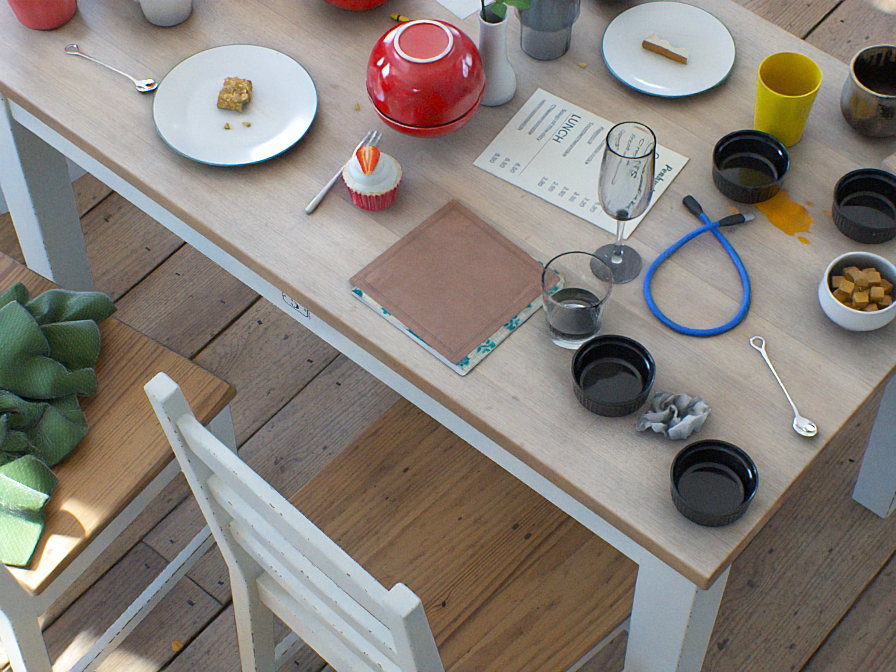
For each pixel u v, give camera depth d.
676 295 2.020
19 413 2.246
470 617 2.112
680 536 1.841
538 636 2.098
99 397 2.295
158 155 2.145
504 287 2.022
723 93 2.200
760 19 2.274
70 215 2.567
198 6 2.291
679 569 1.840
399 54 2.035
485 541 2.171
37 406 2.234
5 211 3.054
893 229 2.033
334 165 2.134
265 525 1.891
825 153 2.142
